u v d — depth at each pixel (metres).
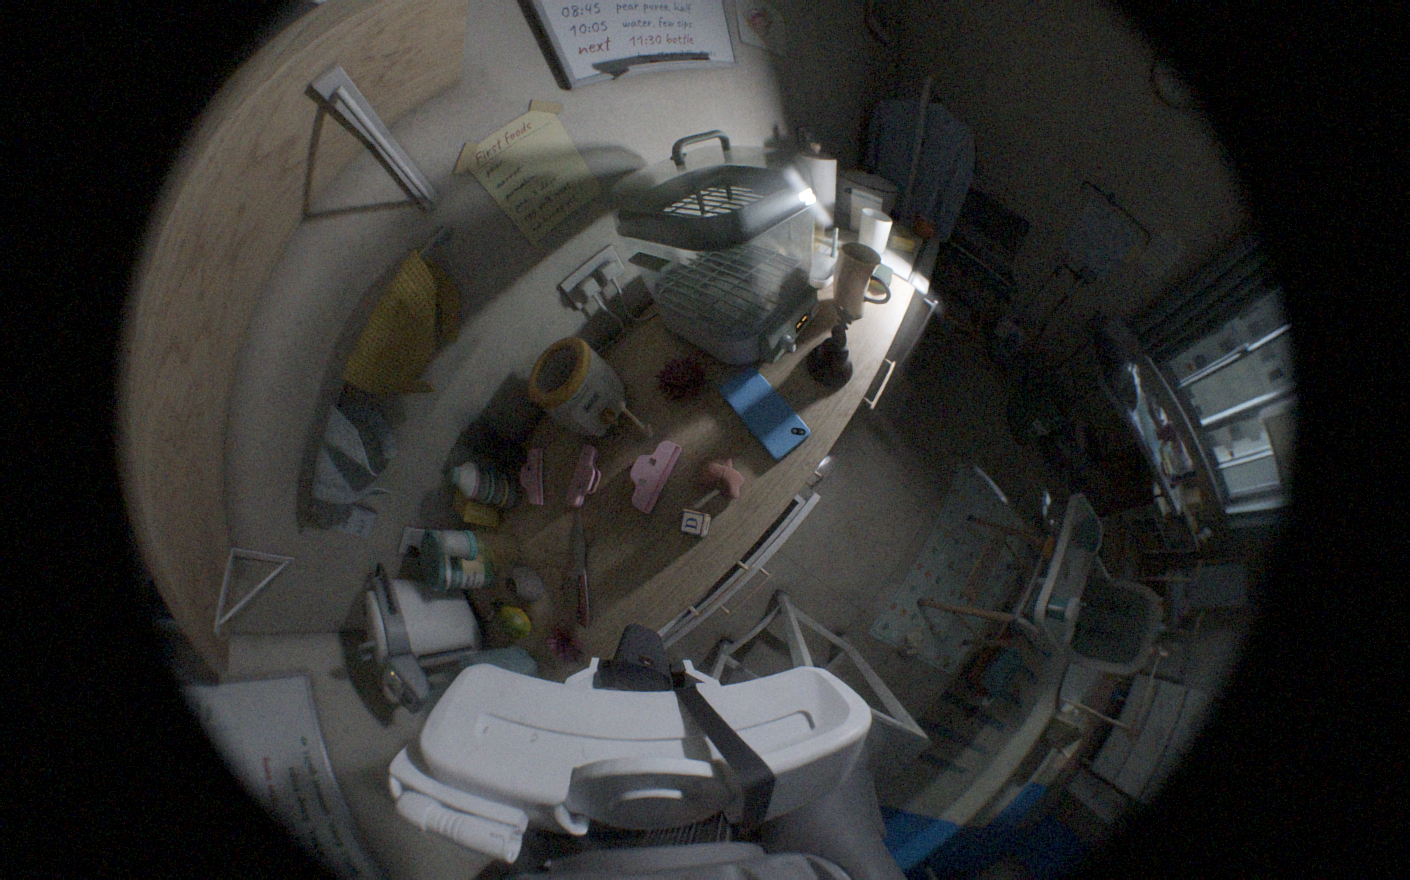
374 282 0.108
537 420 0.524
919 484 1.012
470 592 0.380
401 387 0.202
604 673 0.100
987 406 1.014
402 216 0.094
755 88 0.249
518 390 0.443
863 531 1.010
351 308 0.090
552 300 0.395
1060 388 0.516
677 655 0.926
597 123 0.196
